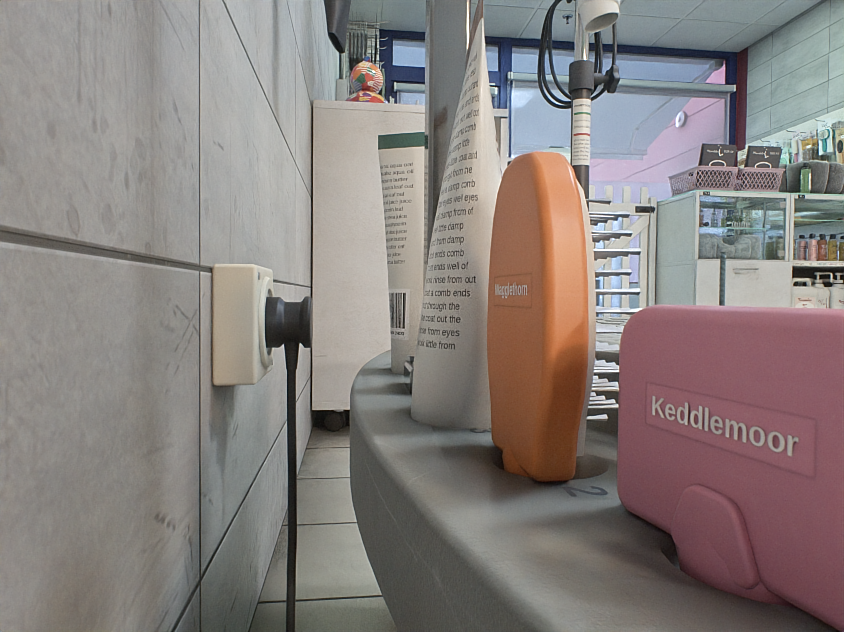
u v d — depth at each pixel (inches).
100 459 8.90
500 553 4.62
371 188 52.08
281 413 31.24
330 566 27.19
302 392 44.01
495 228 7.69
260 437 24.22
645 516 5.19
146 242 10.82
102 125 8.90
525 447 6.52
